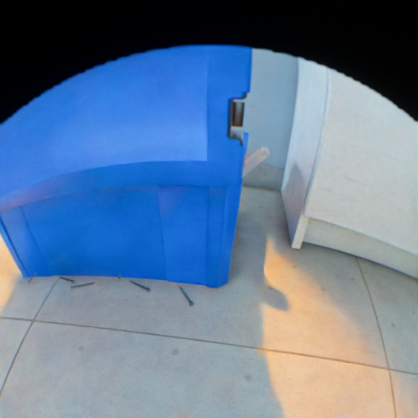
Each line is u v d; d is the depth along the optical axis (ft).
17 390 1.040
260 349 1.206
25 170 0.633
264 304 1.341
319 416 1.043
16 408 0.993
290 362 1.171
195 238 1.124
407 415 1.038
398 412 1.047
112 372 1.115
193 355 1.172
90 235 1.152
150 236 1.145
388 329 1.309
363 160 0.883
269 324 1.276
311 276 1.482
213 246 1.142
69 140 0.553
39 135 0.478
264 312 1.313
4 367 1.099
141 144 0.620
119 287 1.377
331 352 1.209
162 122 0.535
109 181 0.772
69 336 1.205
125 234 1.142
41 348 1.164
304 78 0.786
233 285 1.402
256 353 1.189
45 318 1.263
